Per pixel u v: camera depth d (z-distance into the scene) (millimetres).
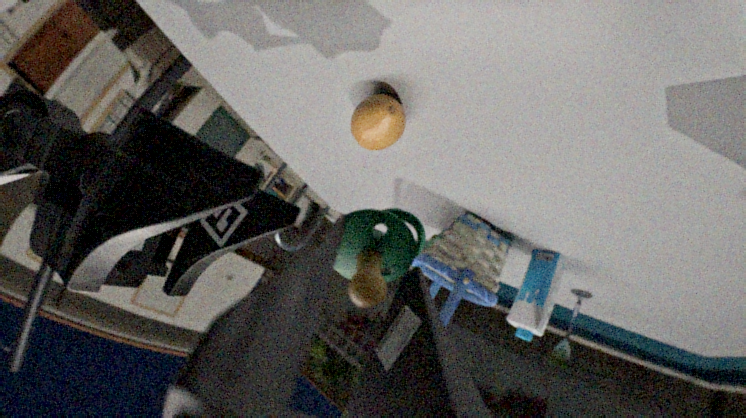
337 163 567
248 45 326
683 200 122
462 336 3987
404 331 94
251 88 460
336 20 214
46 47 1828
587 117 150
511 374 3227
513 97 184
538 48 136
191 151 101
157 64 1795
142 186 96
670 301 218
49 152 92
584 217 240
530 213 307
